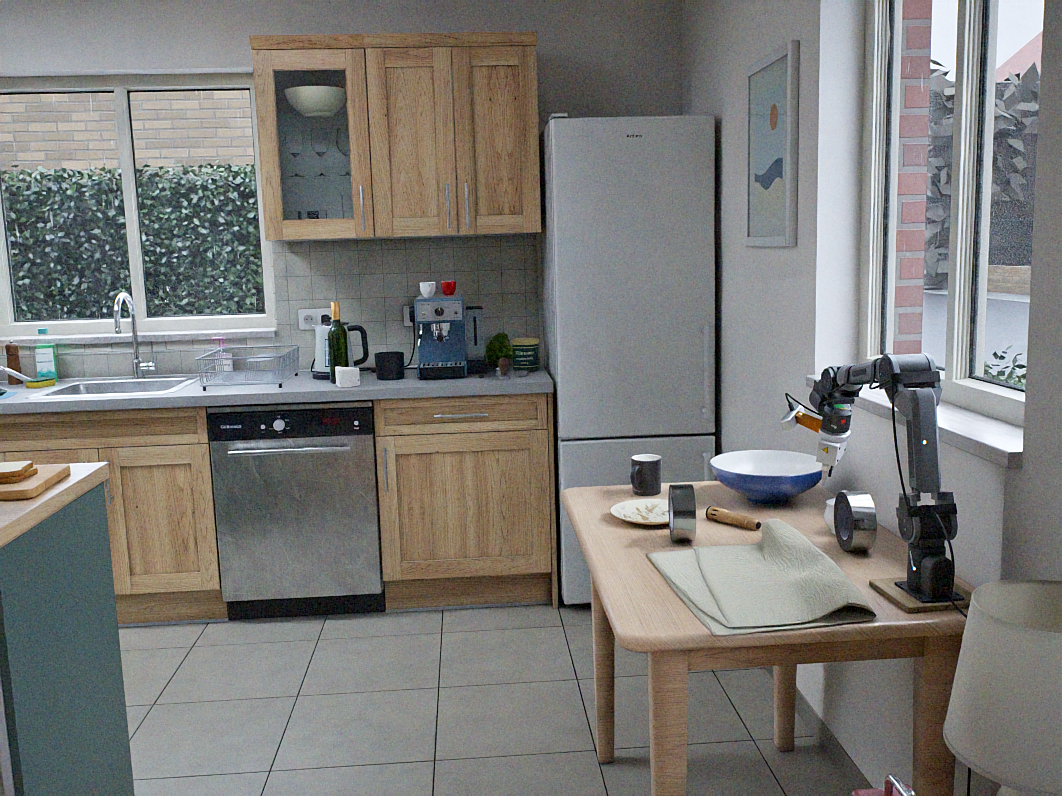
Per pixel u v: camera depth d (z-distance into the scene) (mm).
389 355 3744
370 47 3653
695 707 2951
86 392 3968
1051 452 1586
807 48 2612
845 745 2537
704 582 1863
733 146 3353
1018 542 1693
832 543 2093
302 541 3649
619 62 4048
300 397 3540
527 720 2901
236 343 4102
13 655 1890
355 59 3655
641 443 3632
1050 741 1185
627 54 4046
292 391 3544
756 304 3160
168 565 3646
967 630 1300
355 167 3714
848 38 2528
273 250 4052
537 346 3908
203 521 3622
